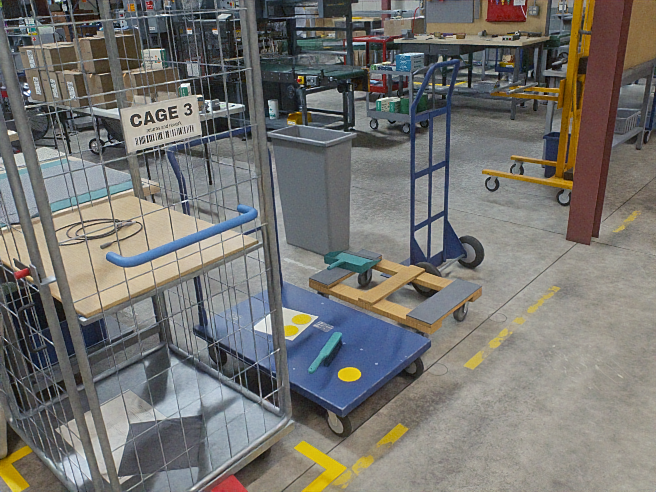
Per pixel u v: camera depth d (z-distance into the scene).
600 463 2.057
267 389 2.535
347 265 3.138
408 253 3.736
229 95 6.871
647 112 5.963
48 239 1.273
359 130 6.964
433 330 2.640
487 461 2.094
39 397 2.560
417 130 6.819
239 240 1.783
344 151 3.531
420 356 2.703
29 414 2.160
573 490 1.956
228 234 1.831
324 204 3.581
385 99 6.814
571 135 4.472
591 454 2.098
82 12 18.252
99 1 1.997
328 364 2.358
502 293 3.203
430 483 2.015
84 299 1.481
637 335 2.769
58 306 2.827
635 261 3.476
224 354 2.650
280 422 2.042
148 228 1.912
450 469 2.068
